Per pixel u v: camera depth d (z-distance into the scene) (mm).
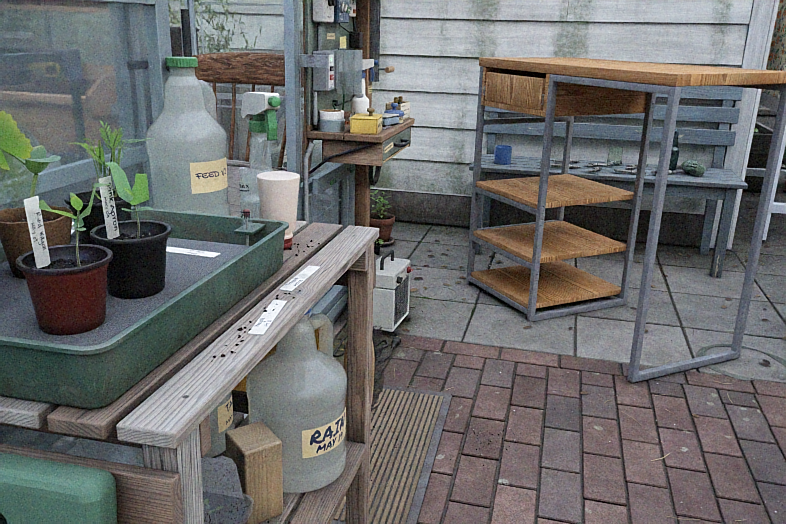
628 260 2970
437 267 3451
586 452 1975
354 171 2693
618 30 3640
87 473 590
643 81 2171
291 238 1062
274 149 3111
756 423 2150
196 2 3752
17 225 742
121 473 607
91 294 636
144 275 719
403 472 1851
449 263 3513
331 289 2666
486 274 3167
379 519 1675
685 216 3820
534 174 3465
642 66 2457
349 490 1301
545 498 1774
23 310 691
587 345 2642
